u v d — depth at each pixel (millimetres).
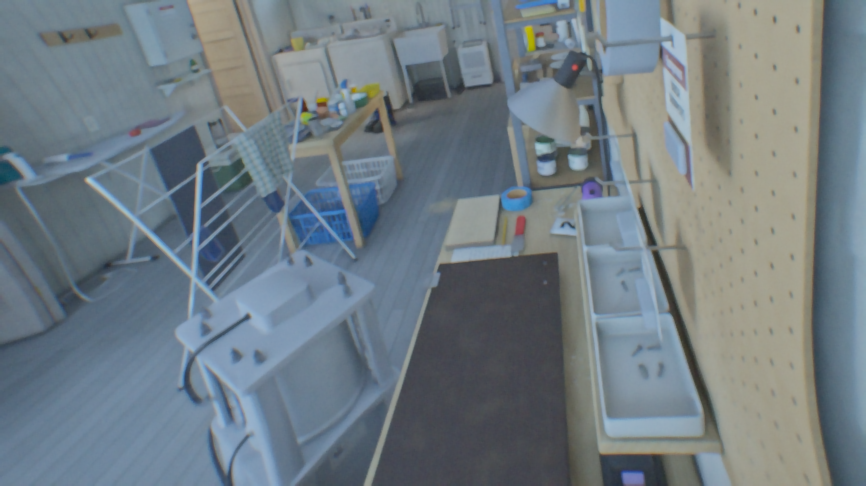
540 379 980
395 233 3382
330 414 1469
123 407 2407
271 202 2730
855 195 245
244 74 5926
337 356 1482
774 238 295
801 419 301
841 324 281
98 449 2264
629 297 723
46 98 3443
